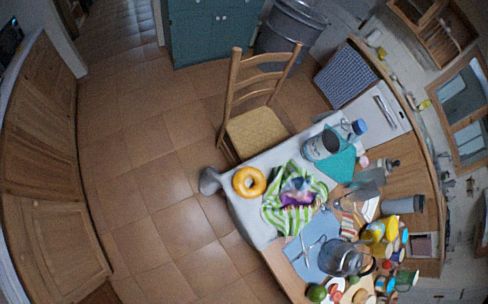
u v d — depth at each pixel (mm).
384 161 489
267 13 1722
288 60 664
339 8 1398
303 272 380
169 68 1499
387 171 470
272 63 1594
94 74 1273
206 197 1118
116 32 1593
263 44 1505
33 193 334
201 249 959
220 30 1242
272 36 1340
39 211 336
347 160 590
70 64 926
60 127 736
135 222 919
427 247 641
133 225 906
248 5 1083
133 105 1255
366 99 1260
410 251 912
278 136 923
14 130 268
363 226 489
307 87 1861
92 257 560
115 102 1222
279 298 879
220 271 916
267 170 494
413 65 889
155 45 1602
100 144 1053
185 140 1249
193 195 1104
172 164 1153
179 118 1309
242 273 937
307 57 2194
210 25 1147
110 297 513
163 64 1505
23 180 288
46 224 345
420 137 794
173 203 1046
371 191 414
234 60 486
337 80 1494
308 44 1290
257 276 944
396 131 1047
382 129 1194
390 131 1112
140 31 1671
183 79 1478
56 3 735
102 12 1781
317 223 458
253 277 936
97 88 1224
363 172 512
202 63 1617
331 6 1477
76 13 1408
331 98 1671
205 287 839
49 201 437
